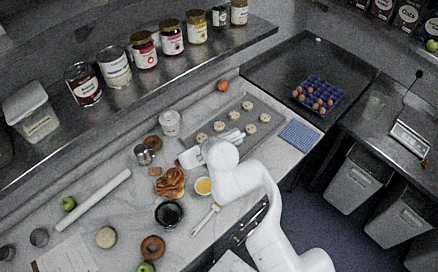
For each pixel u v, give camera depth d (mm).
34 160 644
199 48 977
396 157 1209
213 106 1444
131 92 817
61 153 684
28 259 873
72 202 1020
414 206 1473
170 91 1305
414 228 1265
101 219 1020
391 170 1402
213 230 1002
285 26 1698
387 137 1297
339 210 1837
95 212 1039
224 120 1375
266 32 1068
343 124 1358
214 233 994
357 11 1294
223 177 549
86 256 910
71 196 1083
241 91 1524
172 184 1088
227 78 1549
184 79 893
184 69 890
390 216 1407
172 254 937
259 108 1431
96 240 927
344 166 1534
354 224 1864
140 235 983
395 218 1375
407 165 1174
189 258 929
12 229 951
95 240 958
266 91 1531
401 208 1295
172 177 1101
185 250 949
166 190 1076
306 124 1357
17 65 668
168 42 885
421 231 1226
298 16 1736
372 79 1636
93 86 751
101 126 746
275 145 1270
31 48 455
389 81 1581
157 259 923
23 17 527
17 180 604
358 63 1715
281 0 1475
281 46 1783
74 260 894
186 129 1338
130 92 817
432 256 1243
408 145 1222
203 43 1001
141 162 1161
